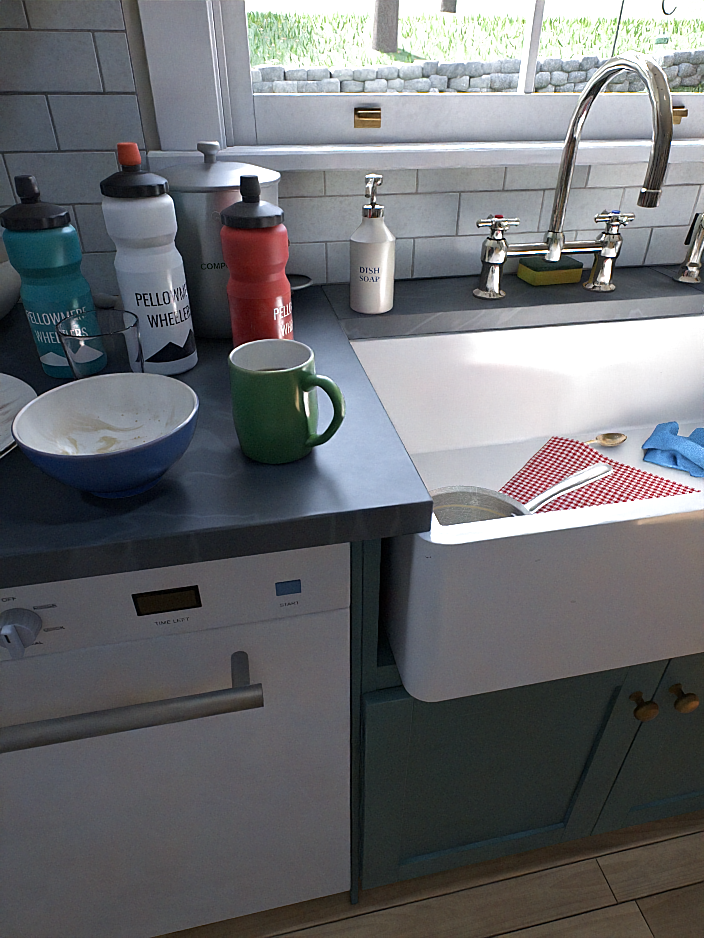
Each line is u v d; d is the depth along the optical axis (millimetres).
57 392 538
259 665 621
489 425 1044
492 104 978
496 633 605
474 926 1020
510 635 612
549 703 794
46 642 540
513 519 549
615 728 852
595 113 1019
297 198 944
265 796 761
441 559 531
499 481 966
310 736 709
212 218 721
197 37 799
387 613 707
